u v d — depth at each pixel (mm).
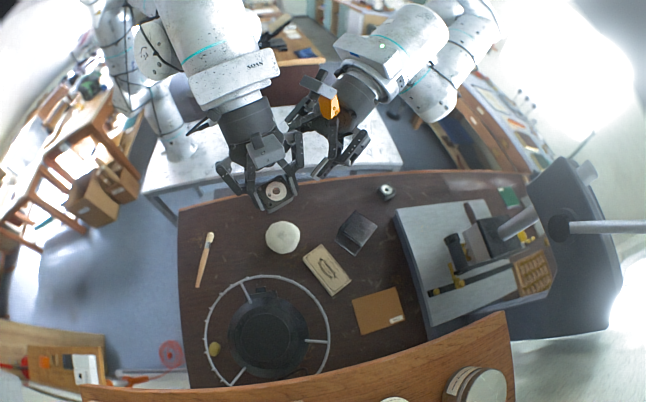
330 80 2313
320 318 590
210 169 818
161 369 1251
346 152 291
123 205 1777
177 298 1494
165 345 1387
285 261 641
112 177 1444
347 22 2205
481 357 198
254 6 1785
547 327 240
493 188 727
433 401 188
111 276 1554
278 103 1372
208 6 121
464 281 496
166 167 838
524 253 631
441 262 526
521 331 311
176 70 221
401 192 710
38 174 1020
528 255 628
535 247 638
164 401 193
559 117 670
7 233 1088
